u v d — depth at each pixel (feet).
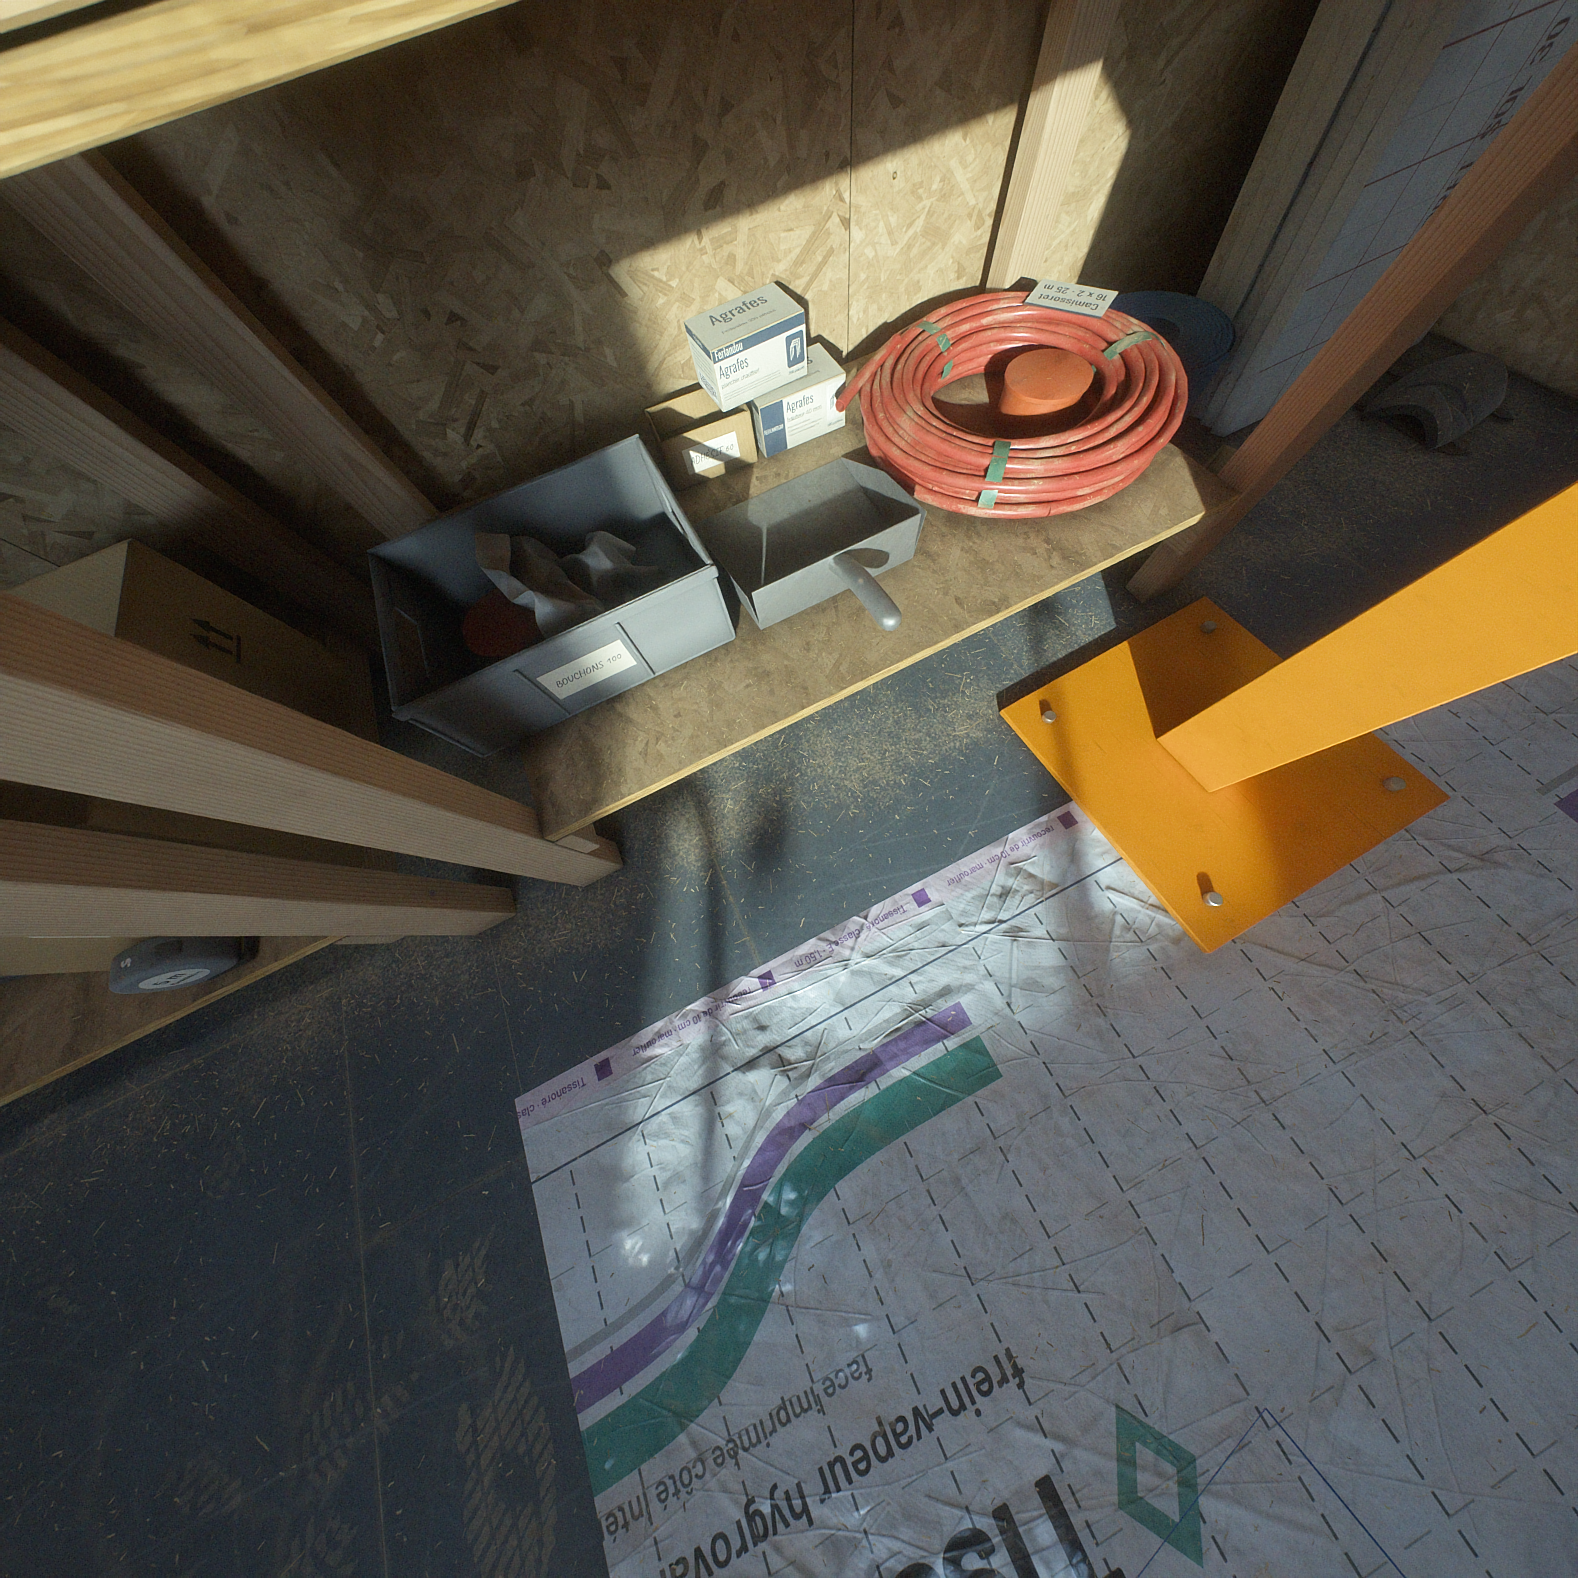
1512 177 1.094
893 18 1.651
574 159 1.595
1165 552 2.222
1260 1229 1.529
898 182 2.033
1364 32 1.812
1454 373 2.521
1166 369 1.811
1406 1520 1.288
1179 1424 1.396
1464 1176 1.525
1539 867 1.823
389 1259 1.755
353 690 2.198
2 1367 1.760
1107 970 1.849
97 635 0.678
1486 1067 1.614
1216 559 2.509
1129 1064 1.727
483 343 1.870
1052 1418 1.427
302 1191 1.869
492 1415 1.565
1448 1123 1.577
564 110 1.505
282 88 1.276
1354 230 2.106
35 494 1.676
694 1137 1.793
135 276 1.259
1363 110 1.897
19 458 1.594
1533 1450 1.308
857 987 1.926
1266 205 2.242
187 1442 1.623
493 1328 1.648
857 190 1.994
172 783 0.797
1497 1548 1.255
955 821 2.137
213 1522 1.542
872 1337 1.535
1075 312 1.984
